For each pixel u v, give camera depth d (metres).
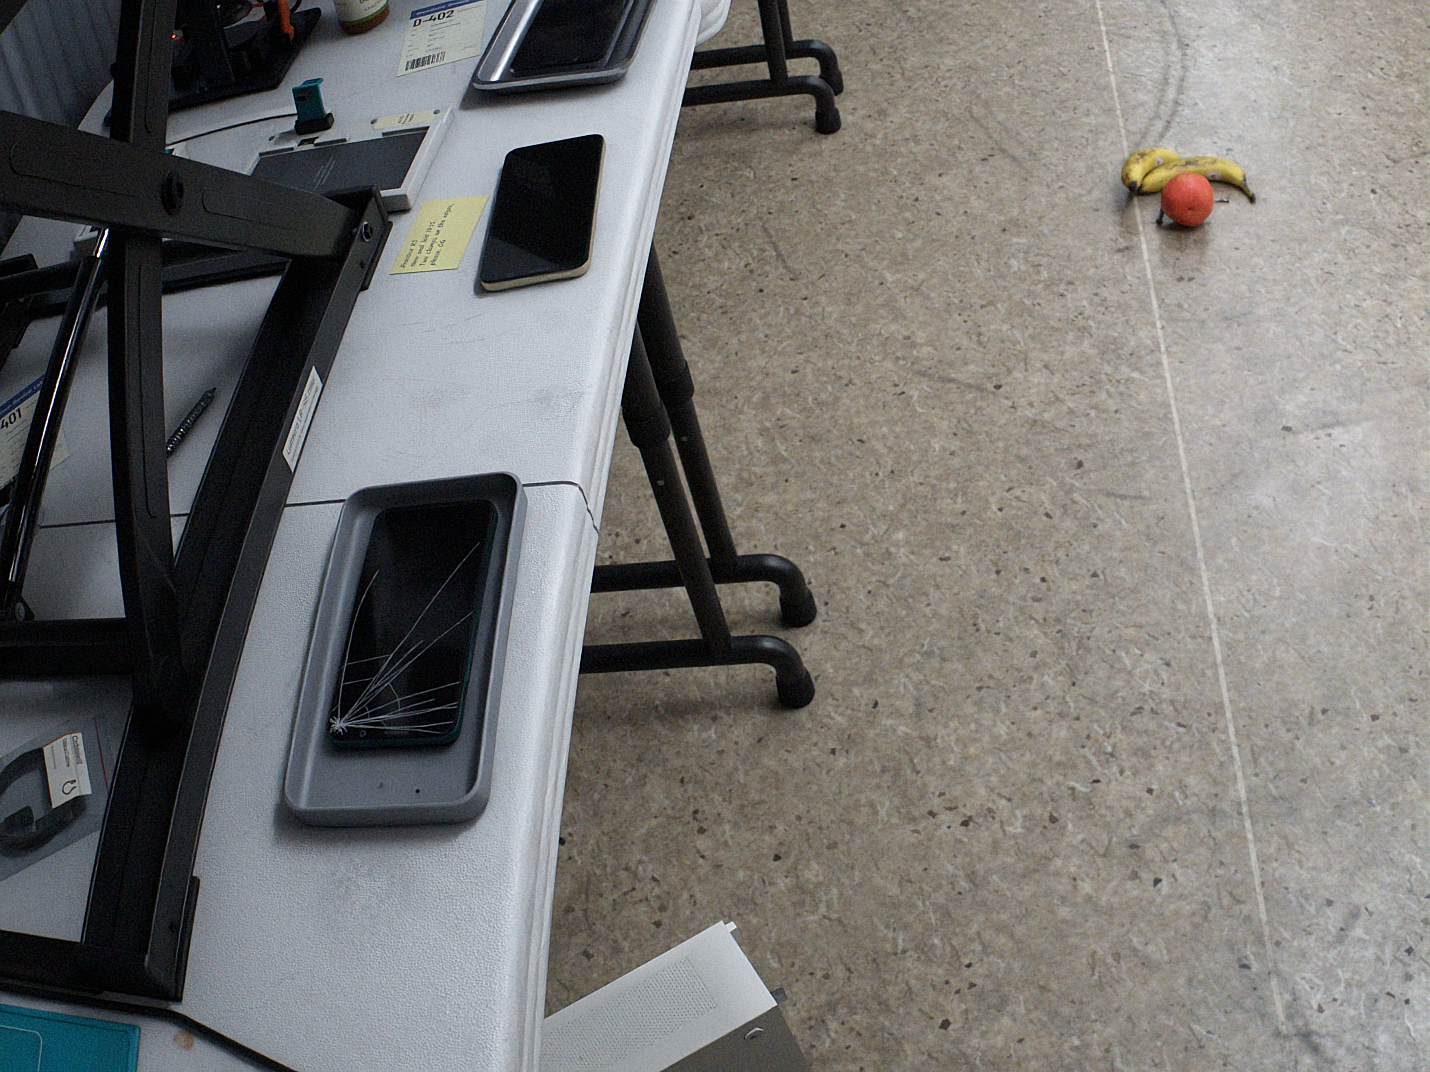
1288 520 1.992
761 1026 1.193
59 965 0.534
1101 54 2.783
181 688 0.642
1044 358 2.211
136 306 0.625
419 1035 0.546
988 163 2.546
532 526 0.739
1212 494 2.025
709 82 2.756
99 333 0.861
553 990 1.527
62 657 0.663
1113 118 2.634
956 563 1.949
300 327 0.844
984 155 2.563
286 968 0.561
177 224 0.642
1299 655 1.842
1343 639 1.858
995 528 1.989
